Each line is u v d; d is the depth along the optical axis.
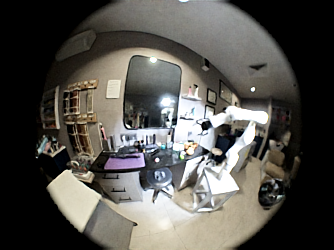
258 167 0.920
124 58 0.528
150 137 0.928
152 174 0.745
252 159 1.360
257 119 0.262
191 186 0.972
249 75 0.784
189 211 0.535
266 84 0.592
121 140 0.772
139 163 0.538
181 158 0.658
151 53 0.634
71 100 0.317
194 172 0.856
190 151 0.733
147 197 0.726
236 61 0.666
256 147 1.409
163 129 0.979
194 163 0.781
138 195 0.566
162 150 0.812
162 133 0.987
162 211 0.542
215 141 1.694
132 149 0.738
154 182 0.637
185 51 0.789
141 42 0.521
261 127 1.464
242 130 2.133
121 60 0.522
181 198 0.753
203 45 0.641
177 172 0.917
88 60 0.299
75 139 0.407
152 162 0.583
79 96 0.379
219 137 1.635
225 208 0.432
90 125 0.552
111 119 0.669
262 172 0.626
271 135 0.973
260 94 1.147
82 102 0.439
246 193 0.488
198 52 0.840
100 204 0.121
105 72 0.487
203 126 0.496
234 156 0.391
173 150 0.833
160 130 0.964
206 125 0.480
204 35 0.439
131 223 0.257
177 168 0.921
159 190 0.802
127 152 0.661
